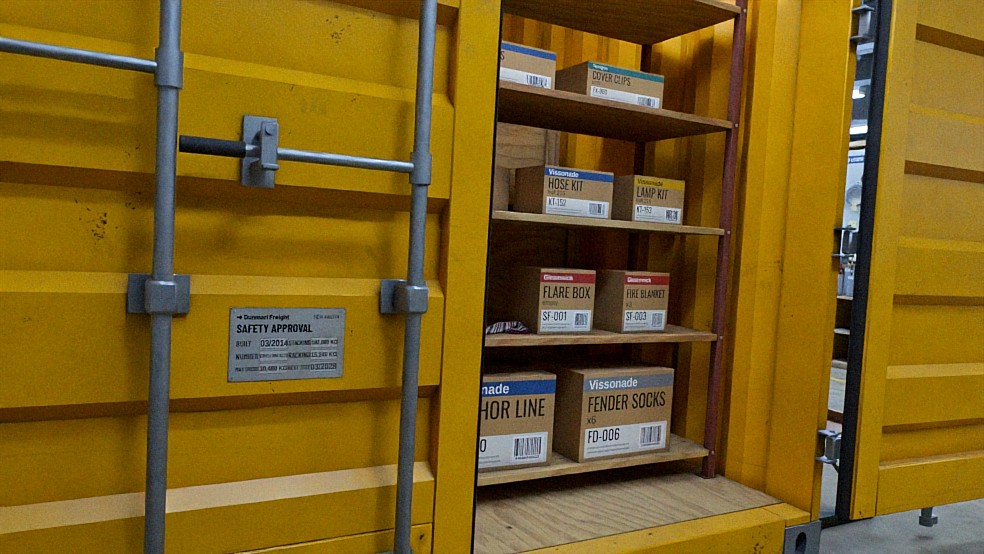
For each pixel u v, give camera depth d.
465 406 1.564
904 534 2.433
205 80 1.267
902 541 2.370
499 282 2.960
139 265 1.267
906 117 2.084
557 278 2.169
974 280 2.284
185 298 1.268
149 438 1.198
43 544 1.199
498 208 2.232
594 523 1.992
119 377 1.236
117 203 1.243
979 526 2.547
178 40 1.174
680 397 2.671
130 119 1.215
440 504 1.552
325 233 1.423
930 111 2.159
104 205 1.234
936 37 2.151
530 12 2.475
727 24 2.540
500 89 1.978
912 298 2.182
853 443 2.112
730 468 2.453
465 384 1.560
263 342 1.348
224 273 1.337
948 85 2.212
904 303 2.193
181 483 1.327
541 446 2.153
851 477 2.115
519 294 2.258
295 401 1.410
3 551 1.172
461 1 1.490
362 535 1.471
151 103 1.229
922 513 2.419
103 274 1.238
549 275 2.155
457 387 1.551
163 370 1.196
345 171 1.401
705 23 2.489
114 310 1.225
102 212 1.233
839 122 2.118
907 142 2.104
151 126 1.231
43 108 1.154
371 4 1.426
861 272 2.104
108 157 1.204
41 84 1.151
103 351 1.221
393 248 1.495
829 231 2.138
